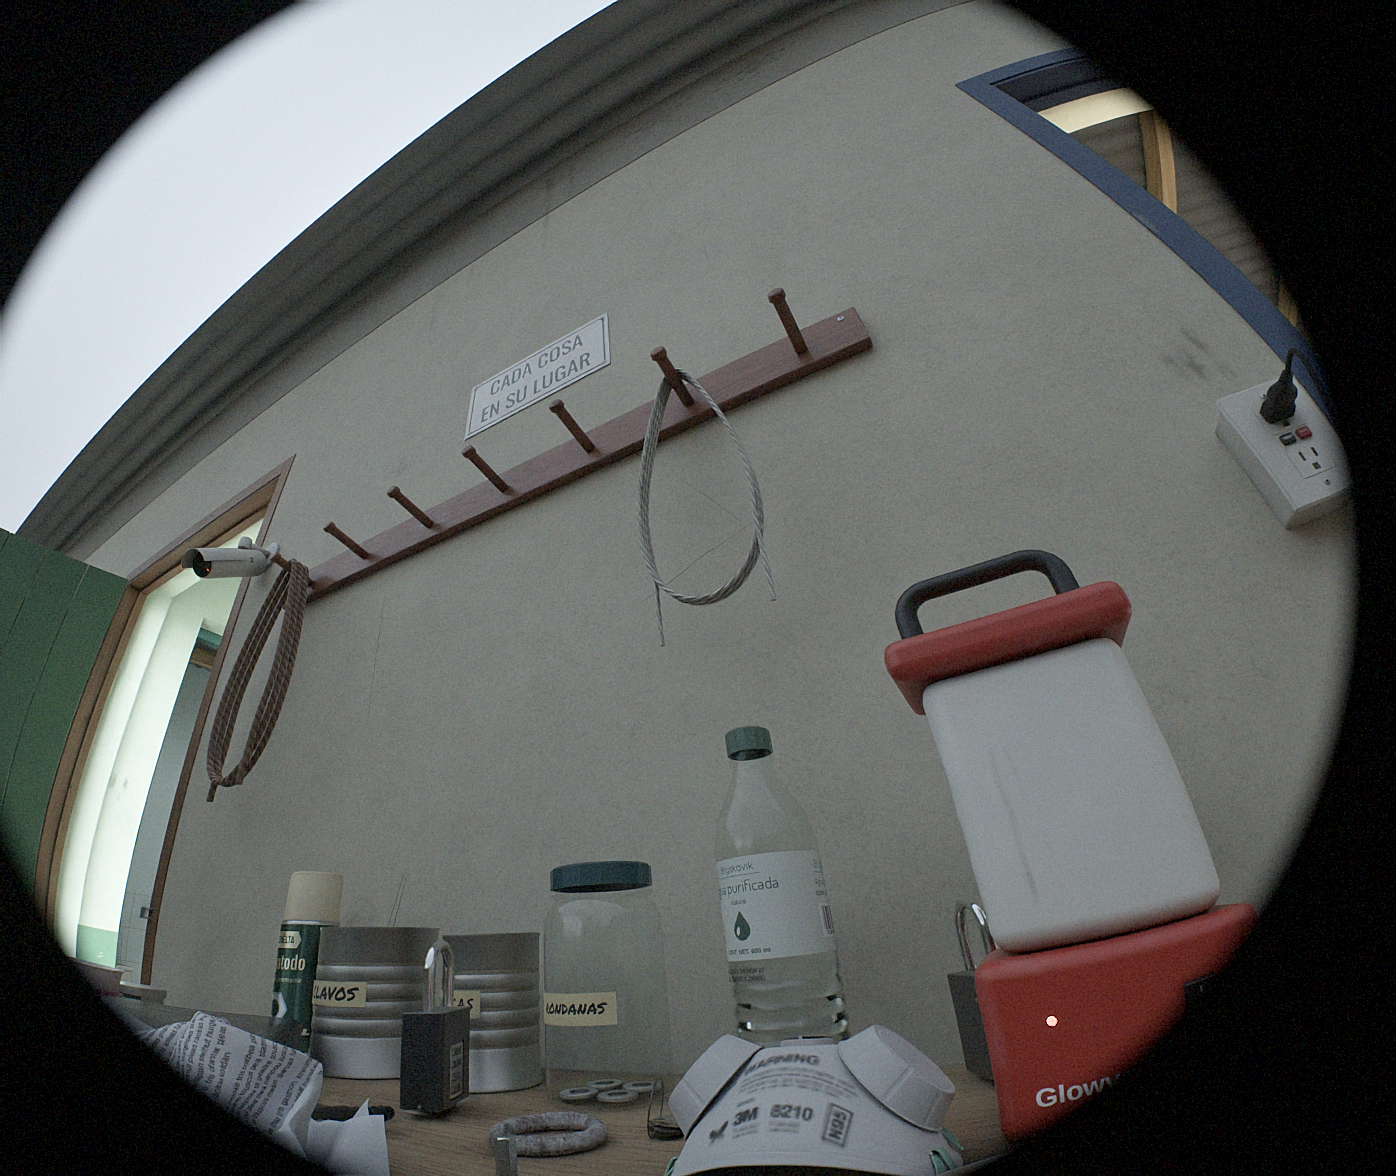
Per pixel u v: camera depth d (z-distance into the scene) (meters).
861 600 0.540
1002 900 0.221
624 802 0.562
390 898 0.644
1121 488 0.467
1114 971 0.184
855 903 0.427
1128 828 0.210
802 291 0.787
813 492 0.623
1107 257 0.573
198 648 3.504
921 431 0.592
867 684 0.502
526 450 0.932
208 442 2.044
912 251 0.721
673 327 0.894
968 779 0.249
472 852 0.620
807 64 1.149
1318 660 0.338
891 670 0.283
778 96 1.132
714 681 0.575
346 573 0.999
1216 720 0.363
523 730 0.665
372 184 1.581
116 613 1.725
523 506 0.866
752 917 0.337
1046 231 0.630
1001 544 0.499
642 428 0.786
